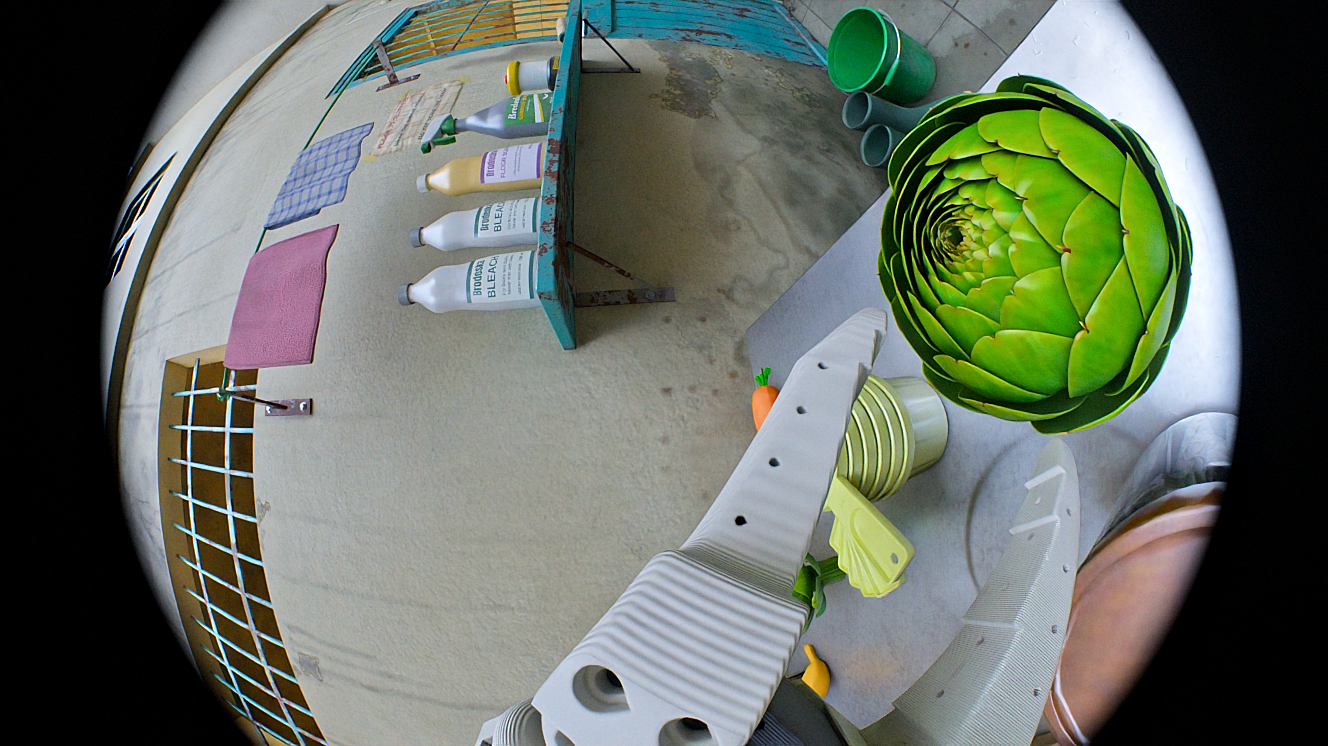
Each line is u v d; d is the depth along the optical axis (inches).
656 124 26.35
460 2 34.99
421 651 12.72
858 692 8.83
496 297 15.83
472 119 18.41
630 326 20.74
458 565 15.14
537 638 14.66
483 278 15.67
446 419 17.40
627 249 22.20
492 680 13.13
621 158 24.53
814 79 34.49
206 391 13.62
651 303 21.37
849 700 9.20
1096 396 2.07
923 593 7.19
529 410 18.43
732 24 38.66
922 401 7.21
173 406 11.47
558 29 21.97
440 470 16.53
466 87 25.33
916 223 2.78
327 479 14.56
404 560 14.45
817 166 28.14
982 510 5.78
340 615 11.88
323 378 16.23
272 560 11.27
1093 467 3.07
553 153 14.24
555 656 14.47
